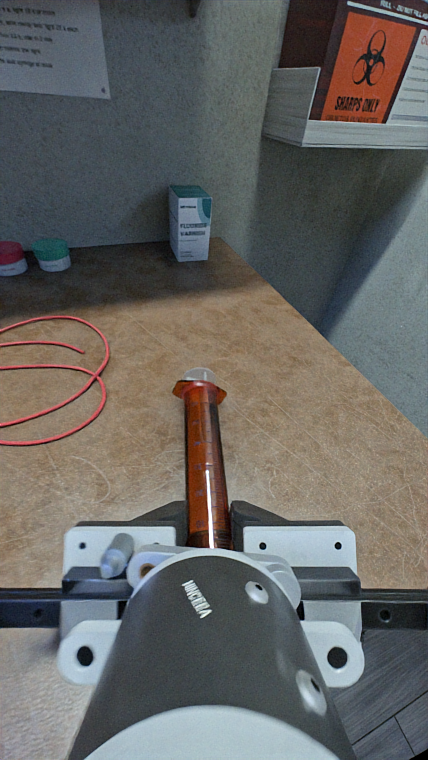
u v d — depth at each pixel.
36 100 0.369
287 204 0.580
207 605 0.064
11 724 0.129
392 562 0.184
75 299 0.380
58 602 0.100
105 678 0.058
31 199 0.434
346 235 0.685
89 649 0.083
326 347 0.341
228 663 0.050
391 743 0.686
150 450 0.231
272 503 0.206
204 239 0.466
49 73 0.356
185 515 0.165
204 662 0.050
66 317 0.346
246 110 0.451
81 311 0.361
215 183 0.507
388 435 0.255
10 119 0.372
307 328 0.366
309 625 0.084
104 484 0.209
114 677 0.055
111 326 0.343
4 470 0.211
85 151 0.418
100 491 0.205
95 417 0.250
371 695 0.746
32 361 0.293
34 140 0.392
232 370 0.302
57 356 0.301
